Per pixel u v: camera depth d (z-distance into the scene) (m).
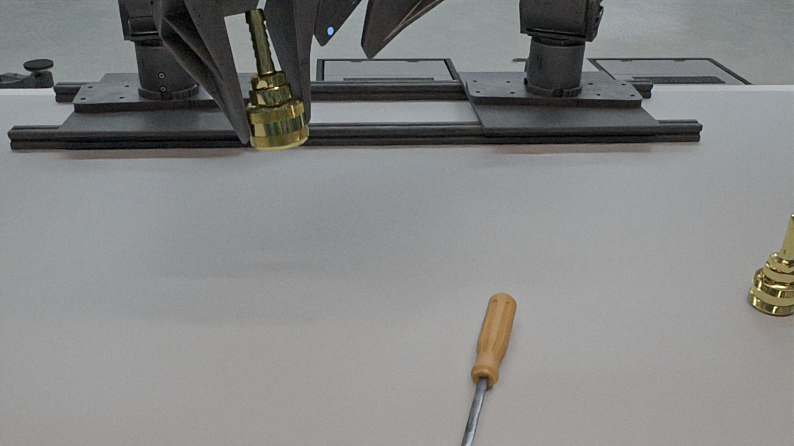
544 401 0.458
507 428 0.437
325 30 0.450
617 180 0.742
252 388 0.463
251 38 0.399
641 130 0.806
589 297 0.559
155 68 0.798
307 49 0.407
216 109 0.819
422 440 0.427
